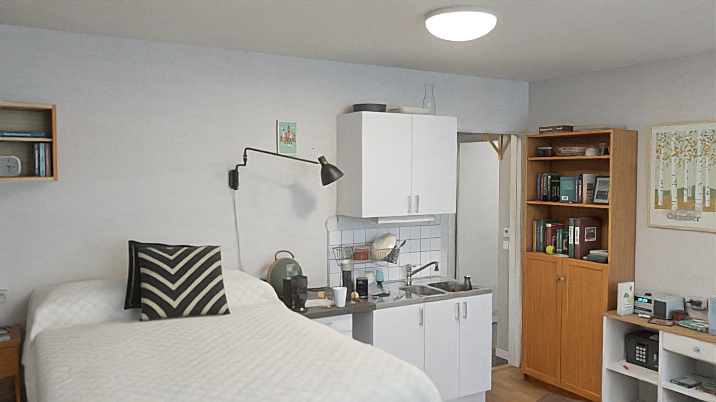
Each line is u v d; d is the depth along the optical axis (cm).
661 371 366.1
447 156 418.7
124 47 338.5
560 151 456.3
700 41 346.9
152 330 262.0
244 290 325.4
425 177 409.4
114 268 340.7
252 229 383.0
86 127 330.0
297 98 395.6
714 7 275.0
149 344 242.7
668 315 379.7
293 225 397.9
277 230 392.1
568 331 439.0
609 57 395.7
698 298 380.3
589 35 331.7
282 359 221.0
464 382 403.7
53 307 279.0
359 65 419.2
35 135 300.5
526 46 360.9
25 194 316.1
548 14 287.3
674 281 398.7
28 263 318.1
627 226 416.3
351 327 351.7
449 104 462.7
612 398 406.6
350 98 416.6
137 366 213.5
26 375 253.7
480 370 410.9
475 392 409.3
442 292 406.9
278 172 390.7
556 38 339.2
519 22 302.8
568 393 445.5
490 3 268.5
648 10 280.1
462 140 602.0
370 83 424.6
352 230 421.0
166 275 288.6
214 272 299.8
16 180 292.9
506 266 534.8
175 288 286.0
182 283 288.8
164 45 349.9
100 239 336.2
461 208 631.4
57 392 190.8
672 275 399.8
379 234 433.0
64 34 322.5
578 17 292.9
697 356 346.5
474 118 476.6
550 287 452.8
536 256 463.4
